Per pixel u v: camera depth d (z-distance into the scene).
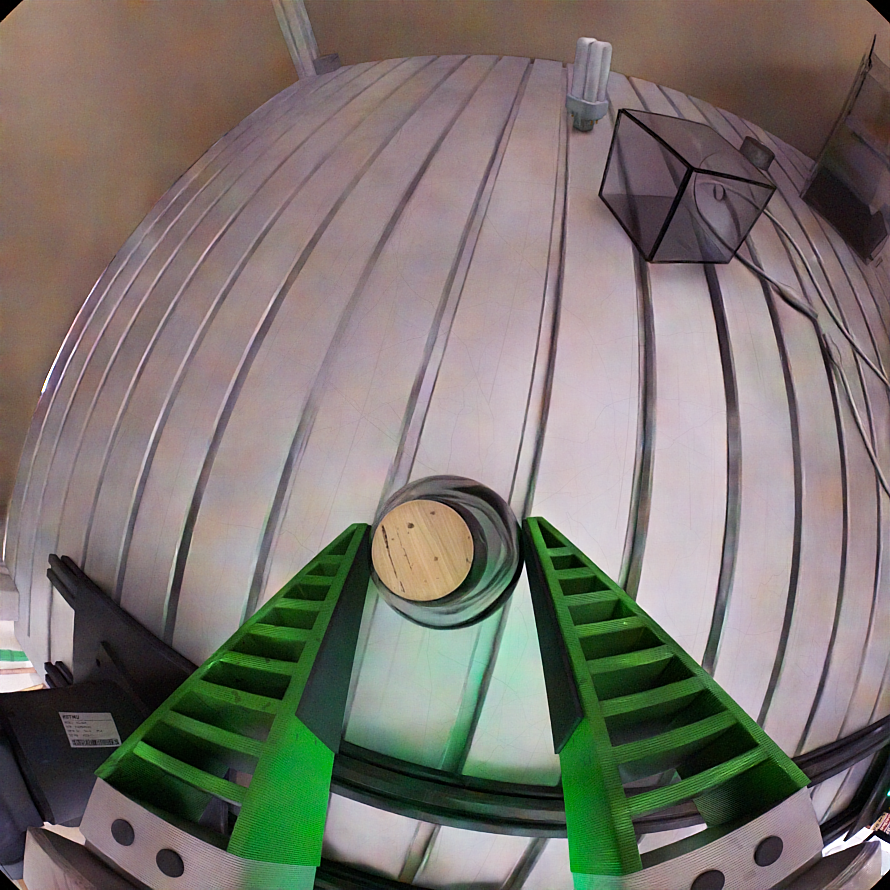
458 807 0.094
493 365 0.171
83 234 0.215
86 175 0.179
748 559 0.130
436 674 0.132
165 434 0.180
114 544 0.162
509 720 0.122
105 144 0.178
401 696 0.130
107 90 0.128
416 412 0.180
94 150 0.169
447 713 0.126
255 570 0.153
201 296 0.213
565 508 0.148
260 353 0.188
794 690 0.101
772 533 0.131
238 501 0.162
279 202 0.239
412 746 0.122
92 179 0.189
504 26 0.301
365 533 0.089
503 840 0.100
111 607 0.125
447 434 0.163
